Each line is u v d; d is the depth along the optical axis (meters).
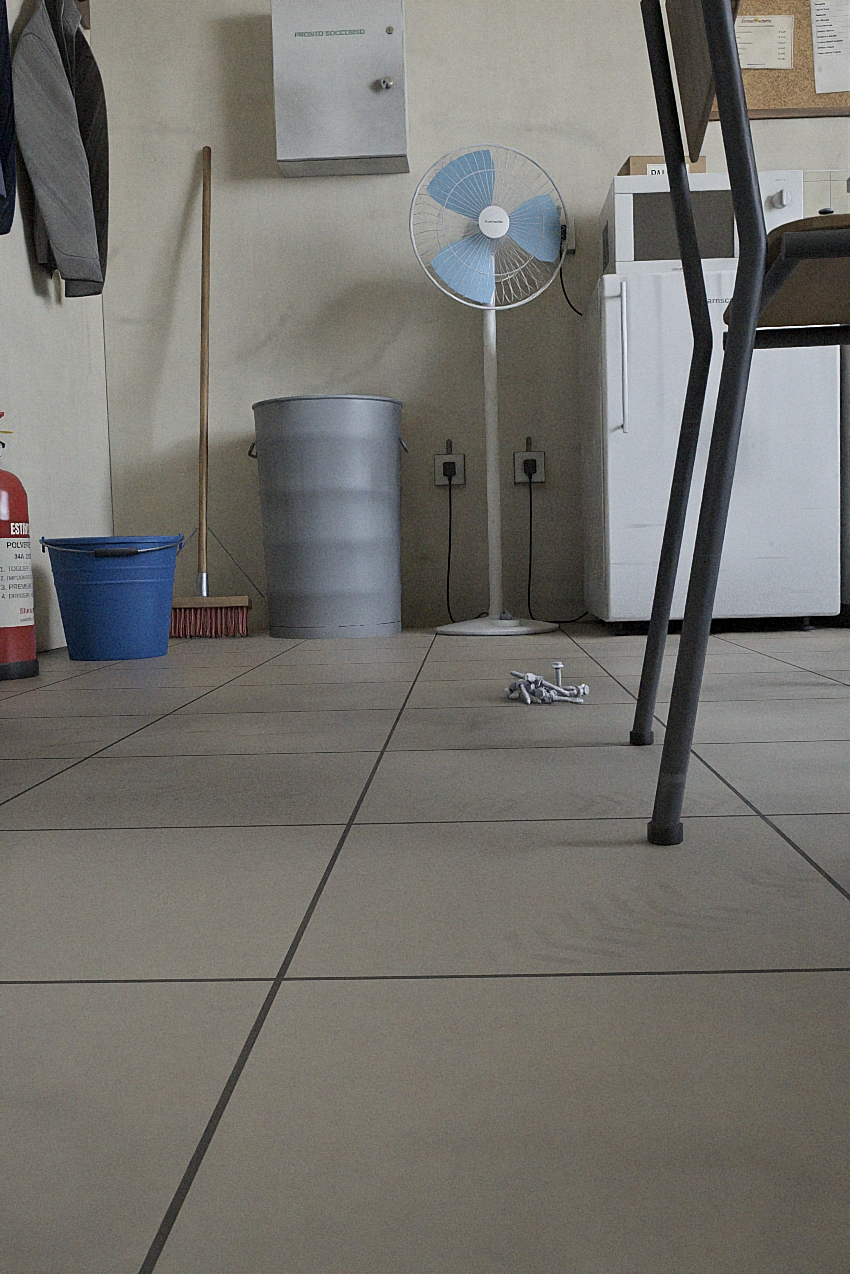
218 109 3.208
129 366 3.277
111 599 2.423
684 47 1.080
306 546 2.882
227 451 3.288
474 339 3.238
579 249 3.207
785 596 2.634
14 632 2.108
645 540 2.634
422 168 3.203
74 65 2.790
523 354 3.237
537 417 3.250
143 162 3.228
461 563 3.292
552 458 3.258
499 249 2.916
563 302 3.221
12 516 2.098
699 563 0.808
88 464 3.114
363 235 3.224
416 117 3.192
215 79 3.202
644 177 2.725
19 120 2.603
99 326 3.234
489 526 2.952
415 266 3.226
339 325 3.247
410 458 3.272
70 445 2.978
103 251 2.835
